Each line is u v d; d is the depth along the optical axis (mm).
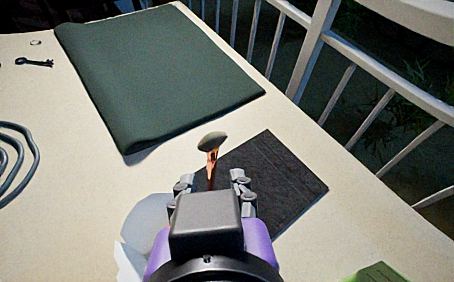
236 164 526
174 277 98
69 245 416
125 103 583
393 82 580
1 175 477
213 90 644
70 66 661
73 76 641
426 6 486
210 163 375
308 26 701
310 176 524
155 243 135
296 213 475
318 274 421
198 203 126
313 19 672
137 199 469
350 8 1559
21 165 491
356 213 489
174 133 557
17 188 457
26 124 545
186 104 607
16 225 430
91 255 410
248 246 125
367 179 536
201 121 588
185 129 571
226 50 758
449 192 599
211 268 98
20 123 546
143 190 481
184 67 687
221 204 124
